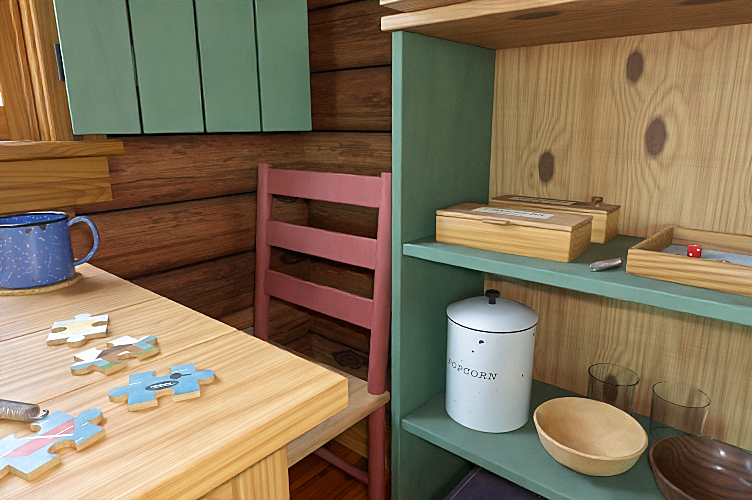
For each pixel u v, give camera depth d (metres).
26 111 0.906
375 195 0.871
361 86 1.205
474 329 0.806
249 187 1.271
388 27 0.726
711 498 0.684
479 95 0.918
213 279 1.212
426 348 0.913
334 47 1.237
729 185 0.746
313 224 1.415
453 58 0.836
